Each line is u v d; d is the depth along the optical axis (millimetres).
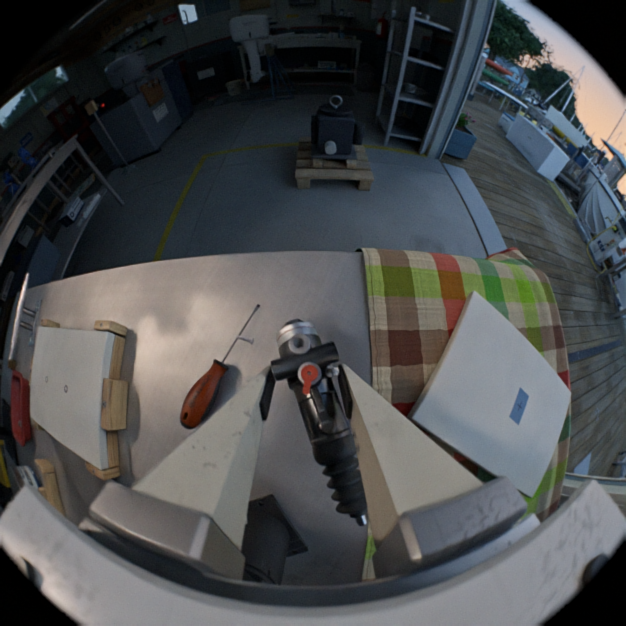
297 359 97
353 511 71
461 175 1395
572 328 936
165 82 1193
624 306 816
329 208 1222
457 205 1259
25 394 169
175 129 1855
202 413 177
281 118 1716
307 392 89
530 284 230
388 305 225
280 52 1958
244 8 919
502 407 172
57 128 935
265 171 1367
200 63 1654
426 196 1275
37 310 238
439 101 929
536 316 215
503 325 201
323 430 85
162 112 1414
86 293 247
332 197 1254
